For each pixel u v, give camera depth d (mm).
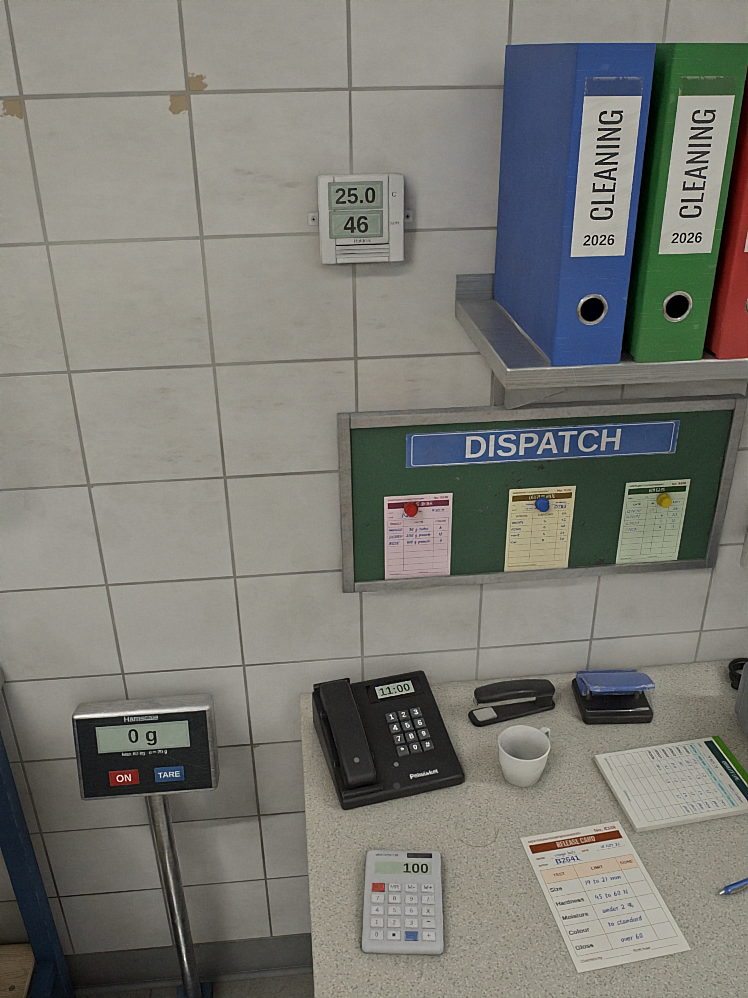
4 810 1486
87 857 1641
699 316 953
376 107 1101
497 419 1291
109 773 1392
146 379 1231
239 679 1486
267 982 1830
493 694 1412
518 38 1080
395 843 1221
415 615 1463
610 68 829
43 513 1309
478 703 1416
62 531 1326
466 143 1131
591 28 1083
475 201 1166
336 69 1076
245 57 1059
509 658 1526
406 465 1316
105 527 1330
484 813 1267
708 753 1353
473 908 1125
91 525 1326
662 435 1337
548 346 971
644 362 972
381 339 1240
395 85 1091
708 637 1551
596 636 1524
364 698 1397
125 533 1338
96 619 1403
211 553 1369
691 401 1310
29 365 1205
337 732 1305
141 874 1676
